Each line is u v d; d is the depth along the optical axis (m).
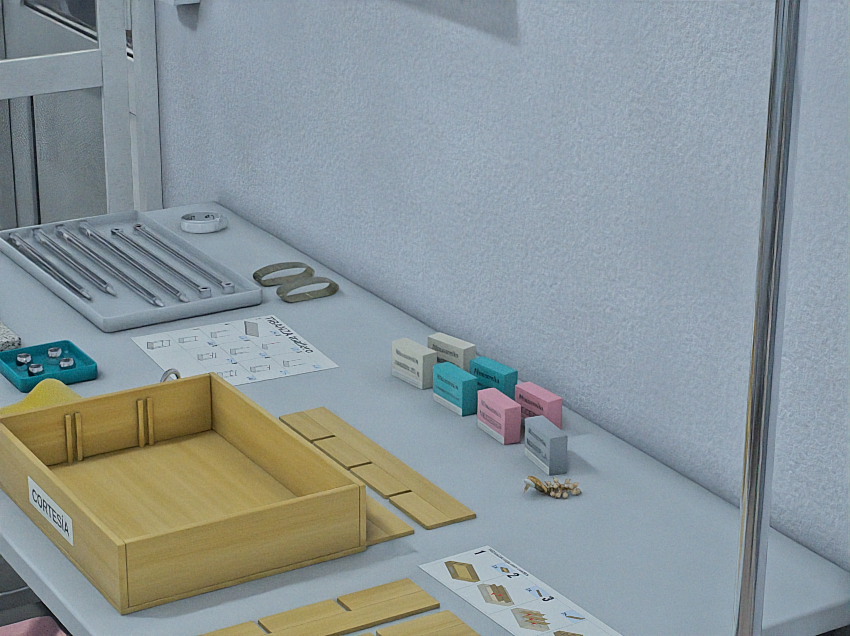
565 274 2.359
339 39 2.736
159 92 3.298
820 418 2.010
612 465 2.239
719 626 1.899
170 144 3.296
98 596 1.946
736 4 2.010
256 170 3.033
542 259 2.396
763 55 1.988
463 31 2.459
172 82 3.245
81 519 1.961
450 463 2.241
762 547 1.685
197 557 1.935
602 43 2.216
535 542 2.060
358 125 2.732
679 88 2.112
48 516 2.047
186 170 3.259
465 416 2.367
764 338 1.619
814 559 2.029
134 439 2.261
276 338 2.602
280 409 2.383
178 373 2.302
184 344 2.579
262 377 2.475
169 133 3.292
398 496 2.149
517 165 2.407
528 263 2.424
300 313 2.692
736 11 2.012
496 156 2.444
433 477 2.206
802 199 1.976
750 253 2.059
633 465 2.240
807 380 2.017
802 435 2.038
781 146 1.564
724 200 2.080
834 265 1.952
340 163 2.796
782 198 1.578
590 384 2.354
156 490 2.157
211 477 2.188
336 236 2.845
